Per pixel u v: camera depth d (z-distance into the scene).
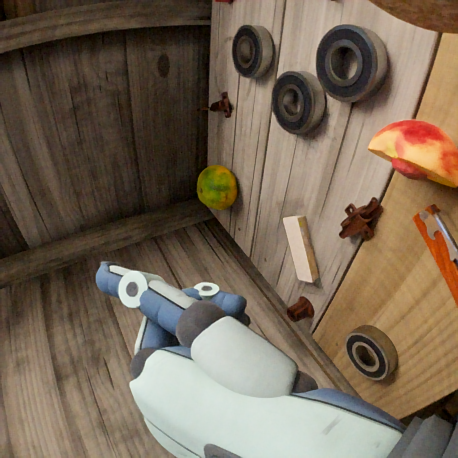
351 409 0.068
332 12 0.226
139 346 0.097
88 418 0.365
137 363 0.090
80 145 0.481
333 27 0.214
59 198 0.525
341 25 0.206
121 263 0.599
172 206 0.675
